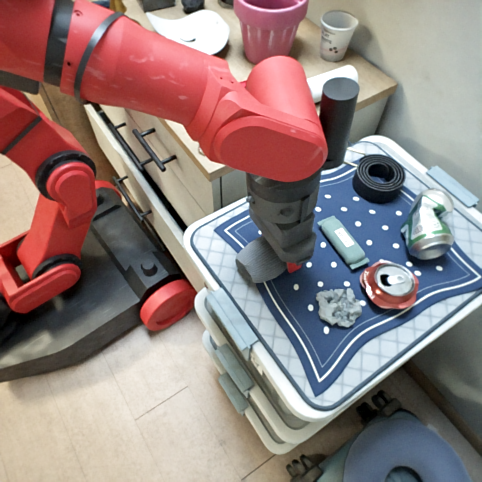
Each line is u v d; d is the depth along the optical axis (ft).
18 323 3.905
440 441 2.925
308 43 2.834
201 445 3.853
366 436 2.982
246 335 1.882
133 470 3.739
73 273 3.783
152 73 1.032
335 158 1.411
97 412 4.014
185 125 1.202
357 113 2.642
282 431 2.416
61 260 3.710
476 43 2.107
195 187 2.634
